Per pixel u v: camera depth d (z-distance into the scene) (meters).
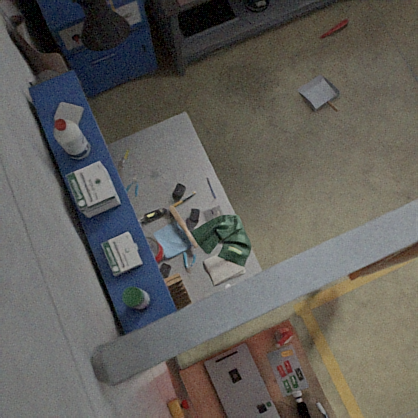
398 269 3.445
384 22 3.916
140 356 1.234
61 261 1.394
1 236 1.003
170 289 2.527
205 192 2.684
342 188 3.591
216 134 3.705
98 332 1.457
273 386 2.458
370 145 3.668
